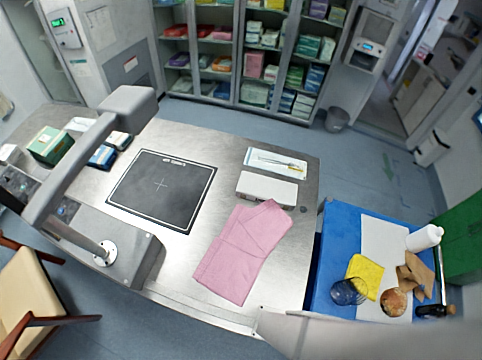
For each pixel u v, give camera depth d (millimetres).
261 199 594
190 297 457
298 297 468
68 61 1278
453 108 1377
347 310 482
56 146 661
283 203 580
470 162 1235
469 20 935
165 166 685
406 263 519
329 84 1925
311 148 1981
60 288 1199
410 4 920
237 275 497
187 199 617
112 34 1264
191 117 2209
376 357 82
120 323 1118
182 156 715
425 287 458
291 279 494
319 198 1661
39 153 632
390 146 2077
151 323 1136
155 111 406
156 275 497
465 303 929
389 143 2105
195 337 1102
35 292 765
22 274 803
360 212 657
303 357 167
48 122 864
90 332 1059
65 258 1329
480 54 842
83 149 288
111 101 351
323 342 147
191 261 520
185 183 648
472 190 1177
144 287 465
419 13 1934
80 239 332
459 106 1317
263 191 598
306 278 494
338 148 2000
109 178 662
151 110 391
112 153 687
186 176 663
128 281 408
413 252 550
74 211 497
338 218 645
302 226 576
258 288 483
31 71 1467
